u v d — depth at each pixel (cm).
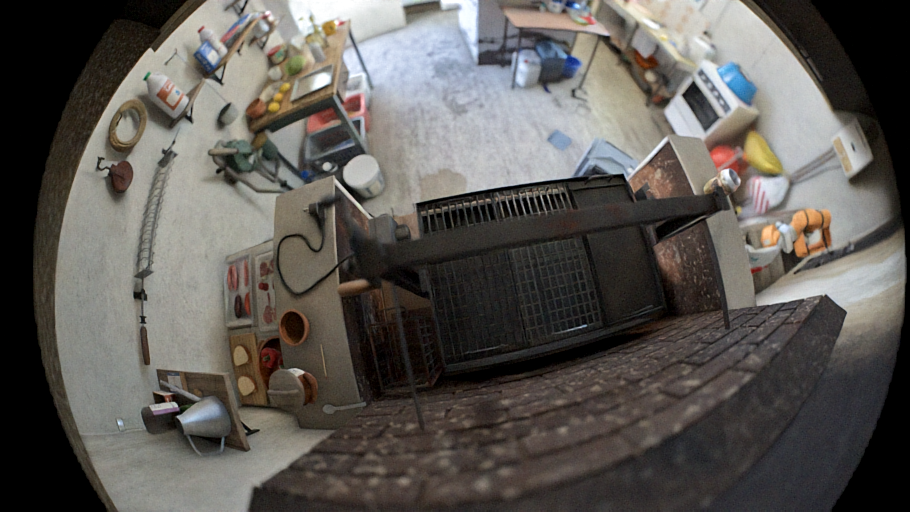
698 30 111.9
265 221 129.7
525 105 201.9
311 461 30.1
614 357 65.3
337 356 64.2
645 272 72.8
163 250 54.2
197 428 28.8
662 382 36.6
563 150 192.2
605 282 72.5
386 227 67.1
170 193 56.9
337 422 60.7
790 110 63.3
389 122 201.0
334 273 68.3
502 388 65.3
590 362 68.4
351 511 18.8
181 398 39.0
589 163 145.9
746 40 66.3
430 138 196.3
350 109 198.1
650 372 43.6
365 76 182.4
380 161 193.5
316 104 114.5
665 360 46.7
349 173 166.7
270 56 110.5
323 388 62.5
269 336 85.7
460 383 80.7
